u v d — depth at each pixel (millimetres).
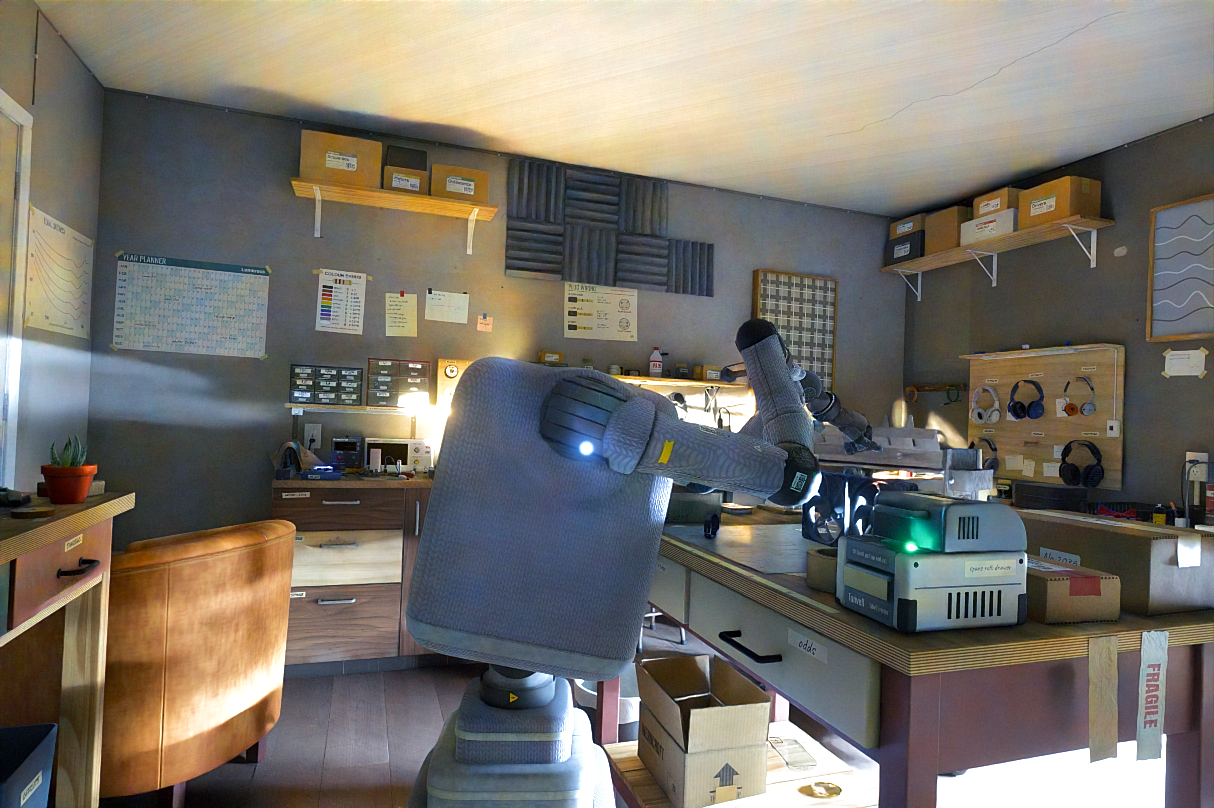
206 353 3124
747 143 3344
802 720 2538
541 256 3613
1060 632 809
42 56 2437
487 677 1172
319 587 2723
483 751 1084
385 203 3313
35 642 1624
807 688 899
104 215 2996
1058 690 846
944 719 786
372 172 3154
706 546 1267
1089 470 3148
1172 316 2910
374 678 2781
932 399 4205
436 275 3466
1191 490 2872
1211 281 2778
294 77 2846
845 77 2675
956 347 4049
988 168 3546
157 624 1666
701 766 1392
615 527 987
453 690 2691
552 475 993
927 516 808
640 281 3807
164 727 1686
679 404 3547
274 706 2028
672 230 3901
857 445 1478
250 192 3187
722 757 1406
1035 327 3575
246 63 2744
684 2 2234
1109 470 3159
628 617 994
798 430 1017
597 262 3728
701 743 1390
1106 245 3246
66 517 1218
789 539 1378
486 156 3551
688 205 3935
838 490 1323
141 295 3041
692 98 2898
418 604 977
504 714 1099
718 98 2889
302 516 2703
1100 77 2603
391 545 2814
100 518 1377
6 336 2281
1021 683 826
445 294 3479
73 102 2701
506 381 989
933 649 731
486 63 2672
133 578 1639
